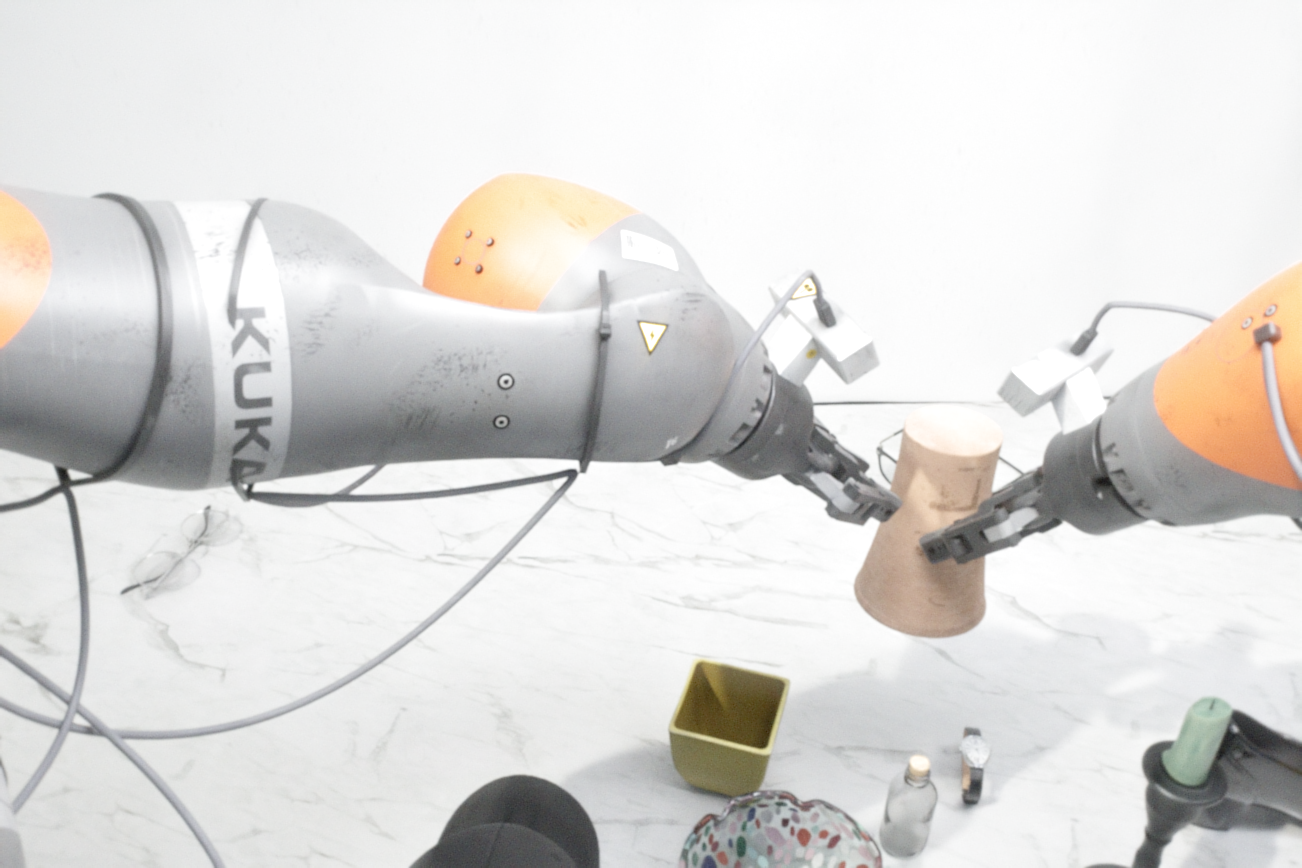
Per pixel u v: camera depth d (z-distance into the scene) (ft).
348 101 4.283
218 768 3.557
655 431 2.066
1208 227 4.813
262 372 1.767
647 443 2.081
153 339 1.679
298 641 3.975
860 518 2.674
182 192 4.406
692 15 4.196
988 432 2.937
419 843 3.369
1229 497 2.286
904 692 3.861
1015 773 3.614
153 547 4.326
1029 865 3.360
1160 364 2.422
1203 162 4.656
